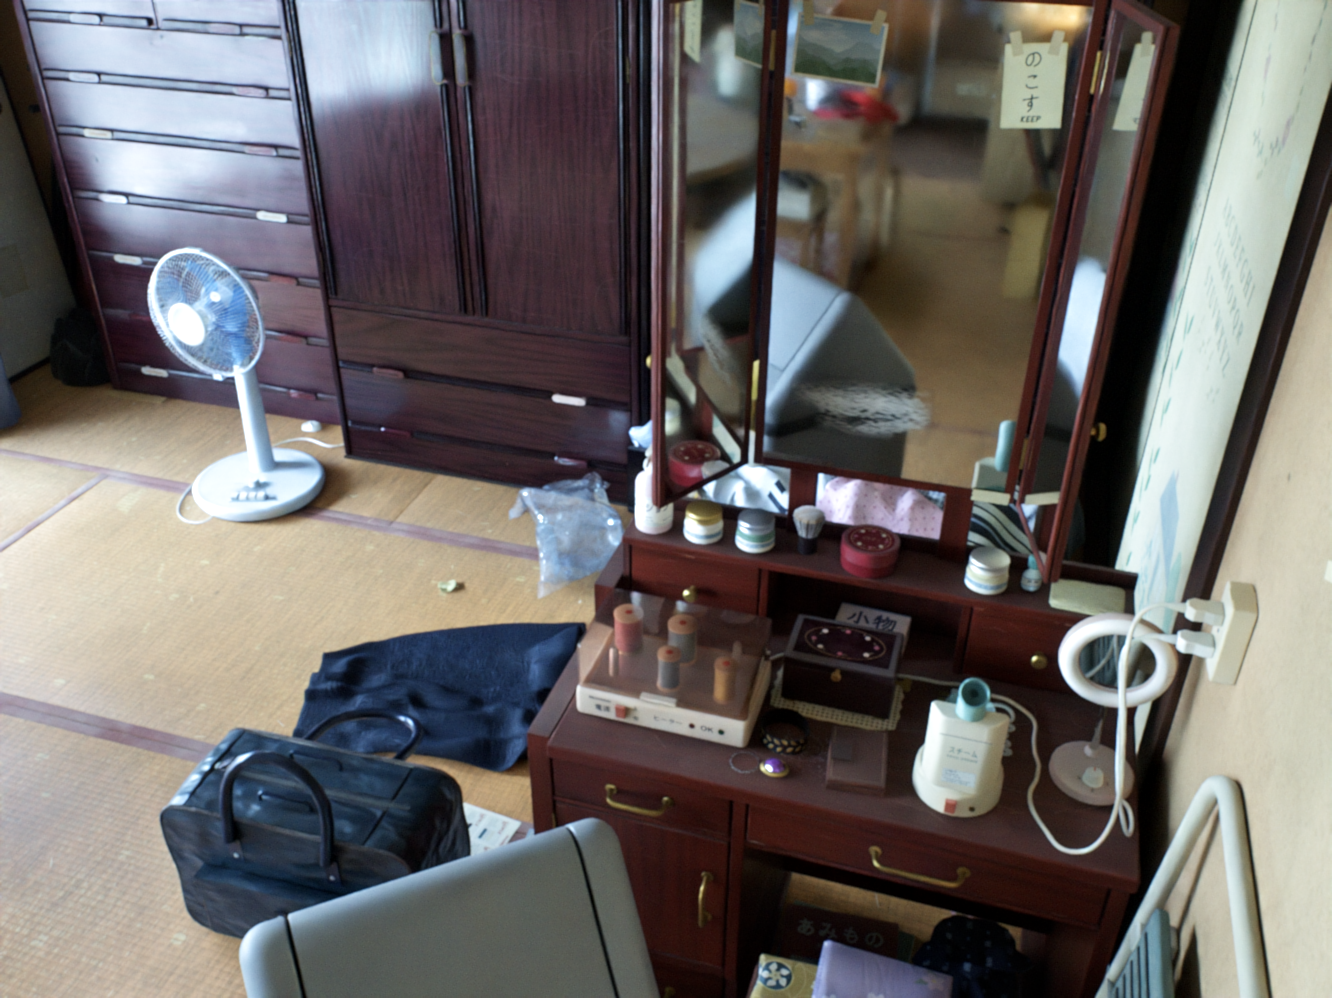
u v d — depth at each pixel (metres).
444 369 3.203
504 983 1.067
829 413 1.626
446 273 3.051
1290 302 1.261
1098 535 3.132
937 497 2.555
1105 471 3.340
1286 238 1.322
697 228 1.437
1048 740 1.596
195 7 3.060
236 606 2.842
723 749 1.577
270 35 3.022
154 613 2.816
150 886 2.130
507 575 2.956
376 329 3.205
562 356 3.070
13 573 2.951
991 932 1.902
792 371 1.612
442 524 3.155
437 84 2.800
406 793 1.920
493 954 1.069
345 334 3.244
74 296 4.058
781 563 1.700
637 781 1.585
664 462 1.561
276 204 3.285
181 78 3.177
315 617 2.807
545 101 2.741
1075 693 1.665
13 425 3.582
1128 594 1.641
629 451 2.932
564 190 2.837
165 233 3.449
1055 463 1.429
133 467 3.400
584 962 1.092
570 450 3.211
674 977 1.794
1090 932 1.536
